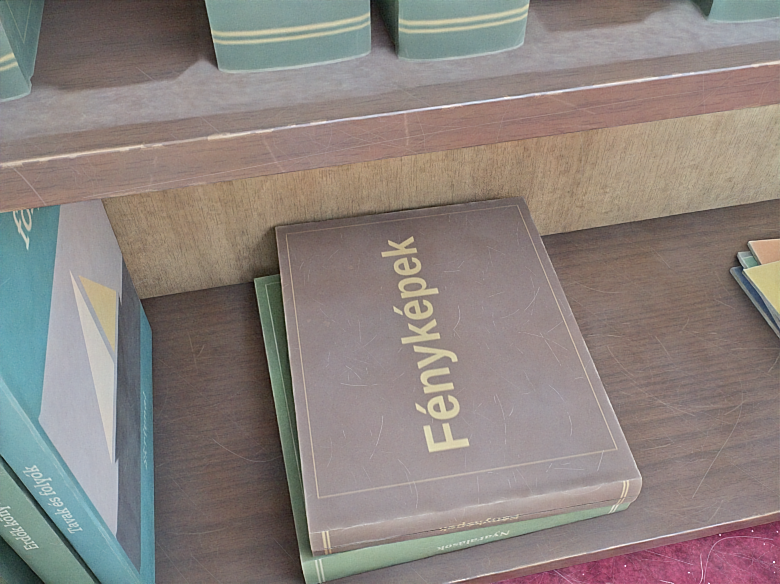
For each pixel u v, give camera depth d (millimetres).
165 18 273
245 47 245
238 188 608
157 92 245
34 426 337
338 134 239
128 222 611
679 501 552
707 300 673
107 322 502
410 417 519
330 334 565
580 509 502
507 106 245
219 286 686
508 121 249
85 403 421
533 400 528
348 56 255
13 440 336
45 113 238
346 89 245
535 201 689
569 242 719
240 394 612
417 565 523
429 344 559
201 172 239
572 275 692
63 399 384
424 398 529
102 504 422
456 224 638
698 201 736
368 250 620
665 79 250
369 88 246
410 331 566
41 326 369
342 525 470
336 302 585
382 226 637
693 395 610
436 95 243
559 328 568
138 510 503
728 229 729
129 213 604
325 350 556
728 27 268
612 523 542
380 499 481
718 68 252
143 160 231
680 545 622
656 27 268
